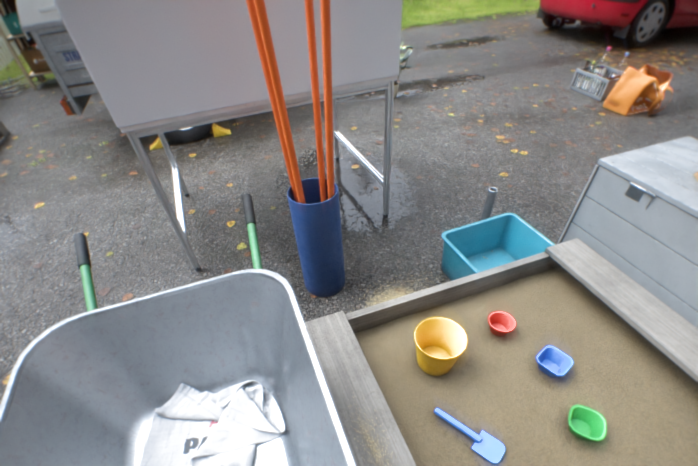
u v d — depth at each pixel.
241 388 0.919
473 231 1.660
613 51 4.154
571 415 0.998
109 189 2.462
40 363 0.771
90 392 0.840
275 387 0.950
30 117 3.603
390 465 0.870
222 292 0.901
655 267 1.223
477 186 2.236
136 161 2.747
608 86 3.023
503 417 1.050
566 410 1.047
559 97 3.219
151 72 1.180
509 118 2.945
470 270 1.476
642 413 1.028
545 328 1.259
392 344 1.246
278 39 1.251
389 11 1.320
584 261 1.329
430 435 1.024
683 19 4.069
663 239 1.172
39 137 3.207
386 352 1.226
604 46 4.318
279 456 0.835
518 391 1.098
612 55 4.036
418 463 0.972
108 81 1.153
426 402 1.097
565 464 0.948
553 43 4.518
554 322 1.277
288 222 2.068
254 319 0.936
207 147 2.850
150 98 1.228
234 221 2.103
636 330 1.232
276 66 0.939
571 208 2.027
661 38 4.500
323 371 1.063
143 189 2.430
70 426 0.765
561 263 1.343
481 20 5.698
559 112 2.983
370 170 2.016
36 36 2.283
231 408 0.896
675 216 1.119
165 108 1.265
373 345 1.252
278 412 0.905
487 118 2.966
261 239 1.971
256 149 2.772
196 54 1.192
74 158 2.850
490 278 1.354
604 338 1.221
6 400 0.677
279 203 2.214
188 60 1.195
